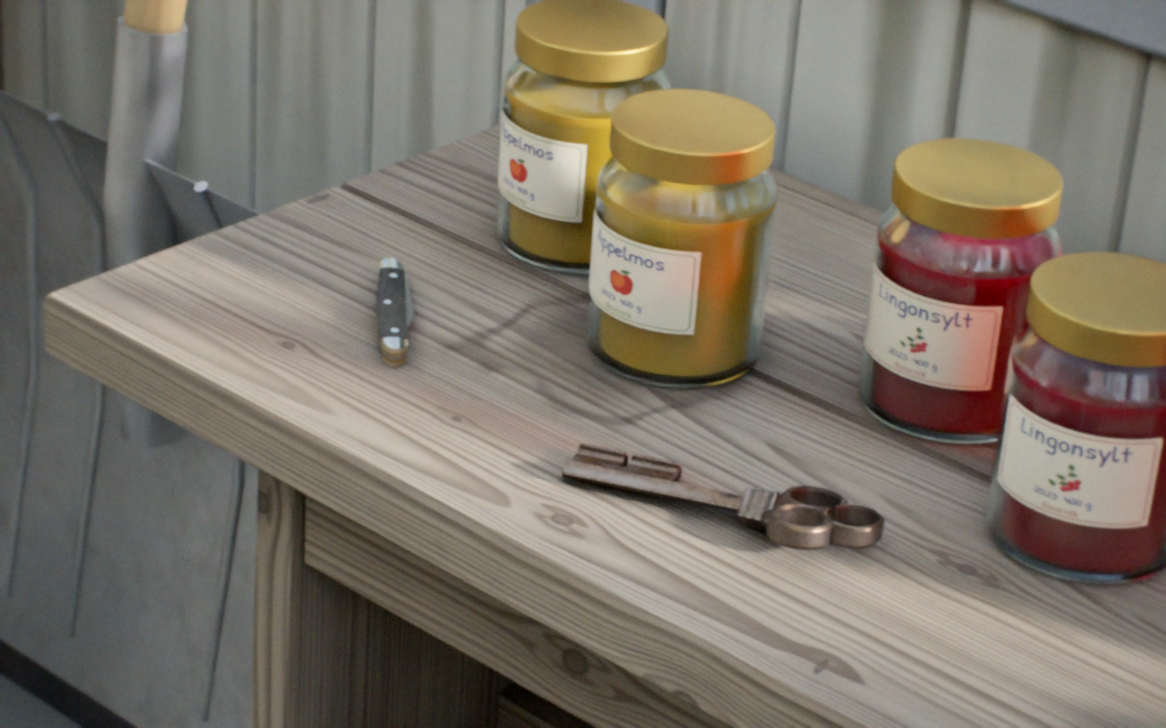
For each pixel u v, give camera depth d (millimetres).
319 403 1187
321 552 1234
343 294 1276
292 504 1232
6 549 1763
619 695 1134
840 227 1372
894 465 1172
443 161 1410
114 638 1715
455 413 1187
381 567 1209
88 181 1612
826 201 1397
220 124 1757
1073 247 1360
